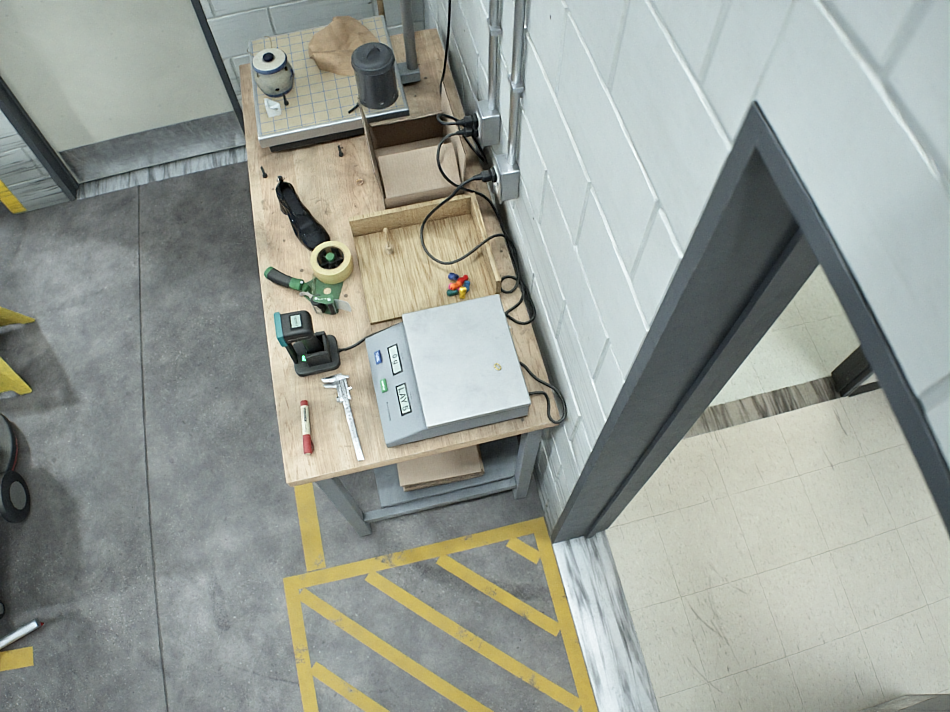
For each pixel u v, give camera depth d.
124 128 3.009
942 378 0.469
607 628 2.391
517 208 1.829
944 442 0.478
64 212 3.157
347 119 2.052
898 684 2.291
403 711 2.279
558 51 1.176
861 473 2.626
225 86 2.855
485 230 1.904
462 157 1.872
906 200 0.466
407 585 2.458
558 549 2.510
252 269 3.014
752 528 2.540
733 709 2.273
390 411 1.720
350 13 2.697
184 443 2.677
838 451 2.665
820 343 2.867
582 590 2.447
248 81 2.276
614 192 1.072
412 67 2.192
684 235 0.856
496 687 2.313
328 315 1.894
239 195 3.186
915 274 0.474
